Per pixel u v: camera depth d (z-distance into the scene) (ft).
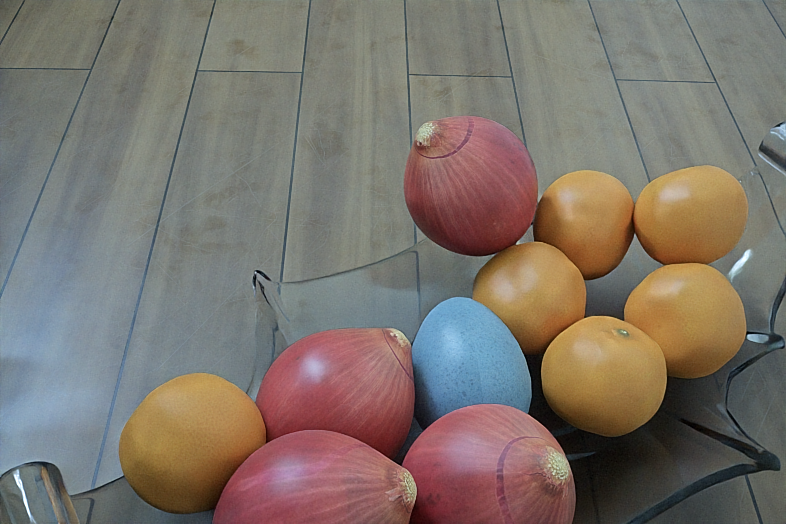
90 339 1.562
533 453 1.015
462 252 1.438
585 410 1.268
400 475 0.997
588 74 2.208
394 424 1.186
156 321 1.596
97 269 1.681
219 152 1.940
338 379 1.159
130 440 1.095
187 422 1.073
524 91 2.145
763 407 1.507
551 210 1.464
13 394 1.473
